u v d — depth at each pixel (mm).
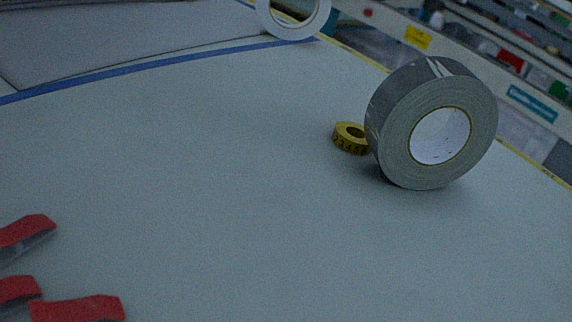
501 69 2162
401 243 388
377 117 403
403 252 380
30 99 394
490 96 390
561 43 2049
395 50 3693
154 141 396
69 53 477
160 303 276
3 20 507
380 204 422
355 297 327
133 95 445
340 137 472
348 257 356
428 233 411
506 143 645
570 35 2962
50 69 440
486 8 2217
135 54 513
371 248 372
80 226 301
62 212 305
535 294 392
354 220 392
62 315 232
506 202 504
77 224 301
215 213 349
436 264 381
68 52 479
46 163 336
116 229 309
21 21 516
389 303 332
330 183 423
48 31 509
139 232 313
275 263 329
